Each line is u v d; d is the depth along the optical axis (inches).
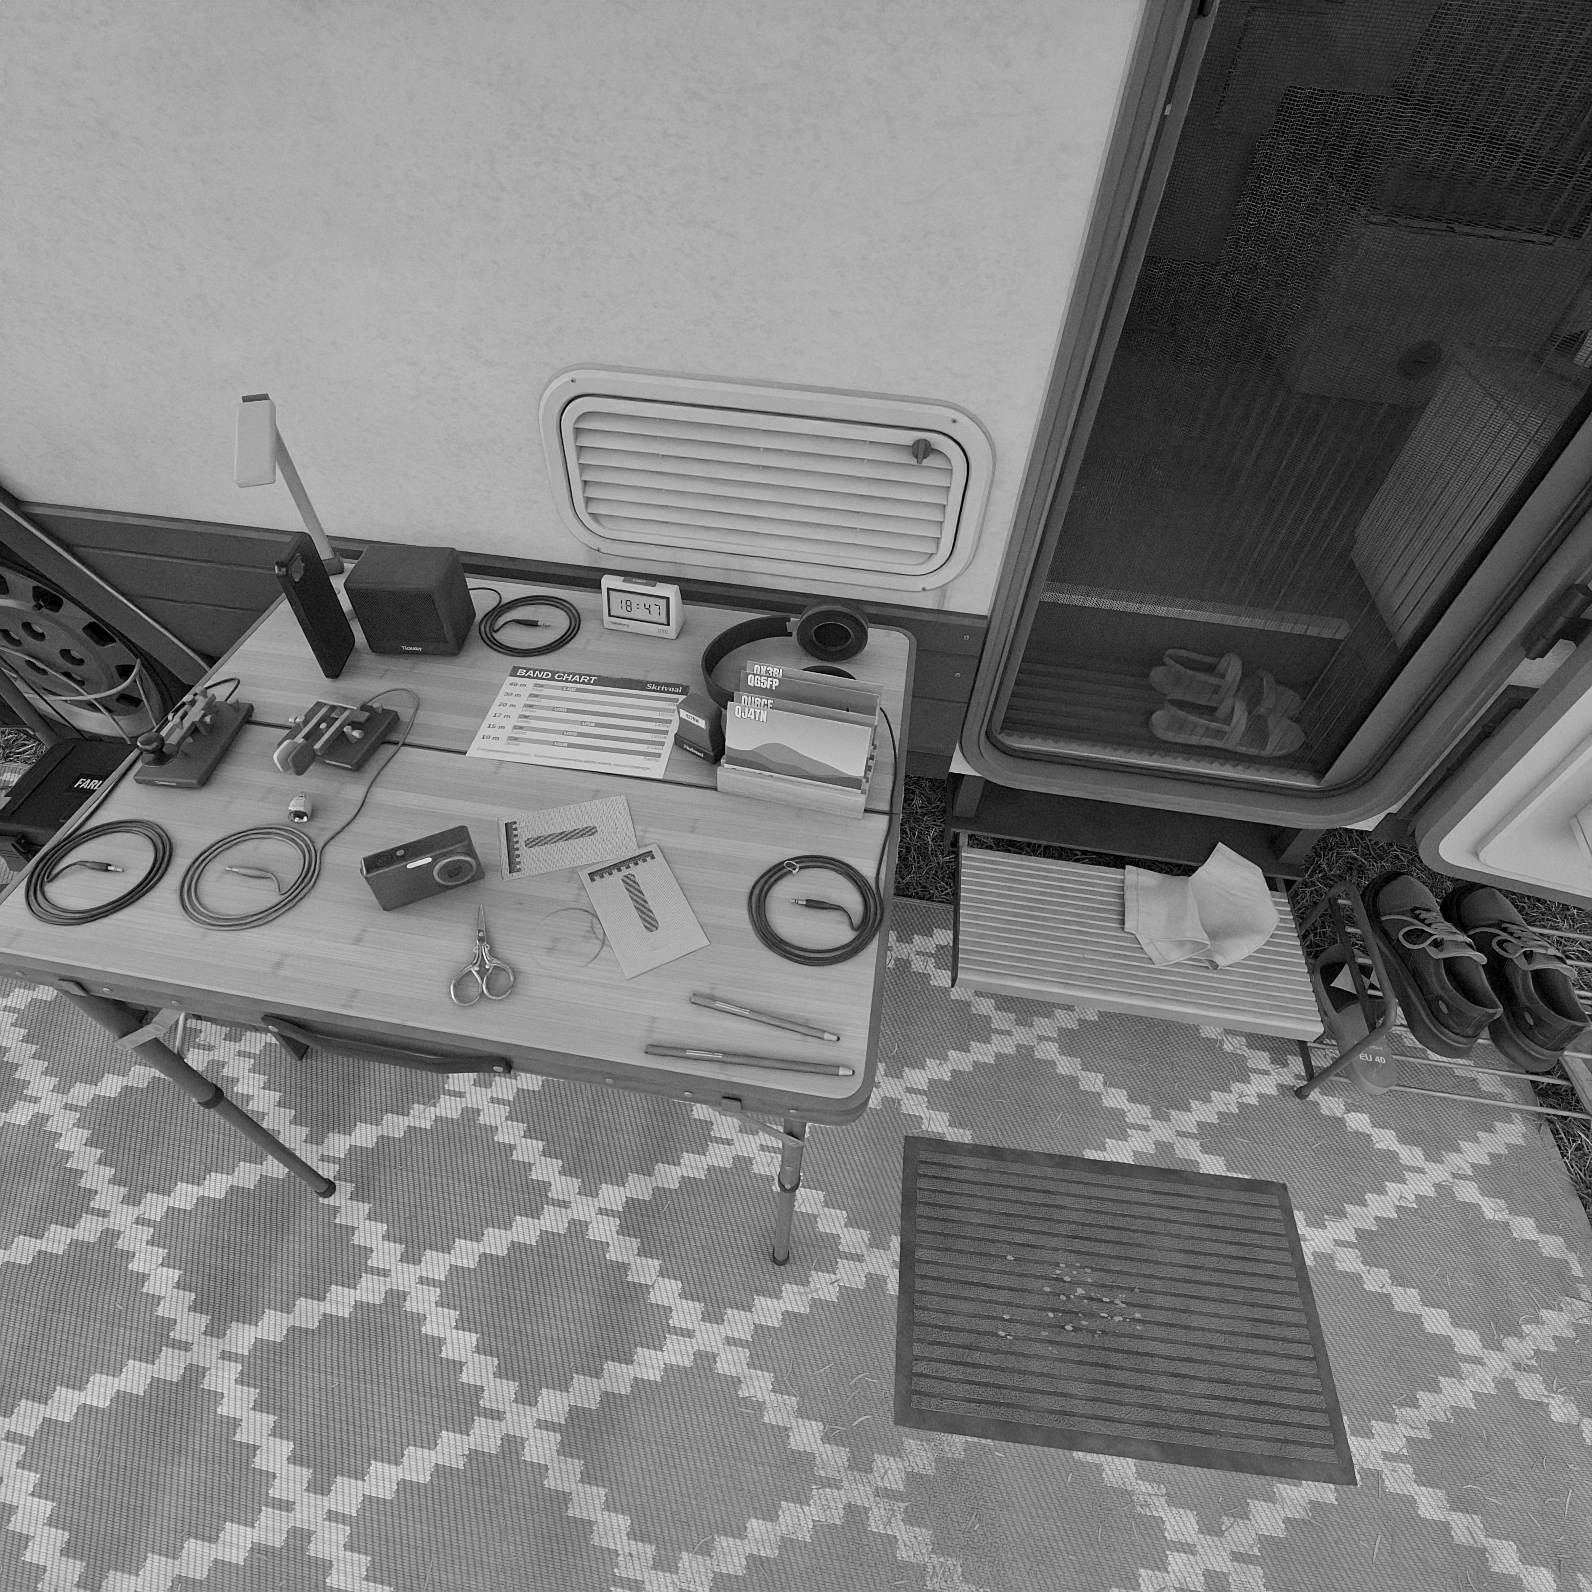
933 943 61.08
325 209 32.78
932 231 30.32
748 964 28.52
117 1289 44.41
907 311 32.45
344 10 27.94
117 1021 31.62
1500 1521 40.00
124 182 33.03
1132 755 50.26
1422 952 47.78
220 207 33.26
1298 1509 40.25
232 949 28.08
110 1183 47.95
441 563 36.51
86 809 31.75
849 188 29.73
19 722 65.83
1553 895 44.52
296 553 33.55
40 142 32.32
